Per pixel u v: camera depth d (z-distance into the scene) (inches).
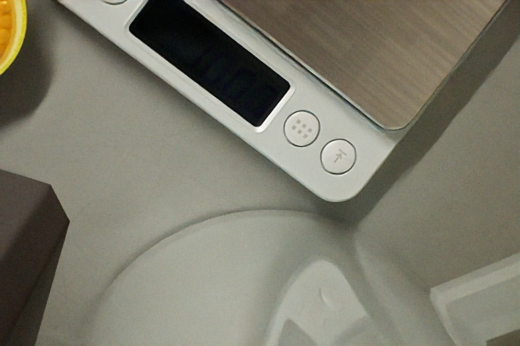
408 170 11.77
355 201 11.76
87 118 11.12
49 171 11.18
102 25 10.43
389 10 10.58
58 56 10.94
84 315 11.58
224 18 10.59
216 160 11.43
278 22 10.44
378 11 10.56
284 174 11.57
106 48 11.00
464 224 12.01
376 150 11.12
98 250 11.45
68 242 11.38
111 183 11.31
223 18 10.59
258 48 10.70
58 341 11.60
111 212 11.38
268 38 10.66
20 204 2.72
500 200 12.01
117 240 11.45
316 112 10.94
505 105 11.78
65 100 11.05
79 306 11.55
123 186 11.34
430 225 11.95
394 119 10.83
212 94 10.78
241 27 10.63
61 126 11.10
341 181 11.14
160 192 11.41
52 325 11.55
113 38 10.47
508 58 11.66
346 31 10.56
